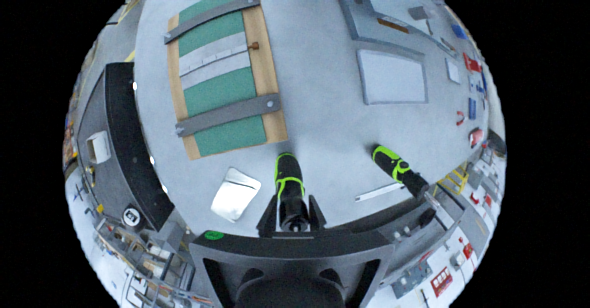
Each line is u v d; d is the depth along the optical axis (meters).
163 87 0.197
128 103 0.202
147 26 0.120
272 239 0.069
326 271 0.057
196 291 1.327
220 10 0.134
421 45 0.149
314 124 0.244
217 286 0.058
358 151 0.267
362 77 0.207
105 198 0.231
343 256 0.050
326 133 0.251
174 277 1.391
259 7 0.147
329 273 0.057
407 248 1.419
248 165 0.267
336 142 0.258
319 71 0.211
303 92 0.224
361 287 0.057
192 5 0.120
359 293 0.056
